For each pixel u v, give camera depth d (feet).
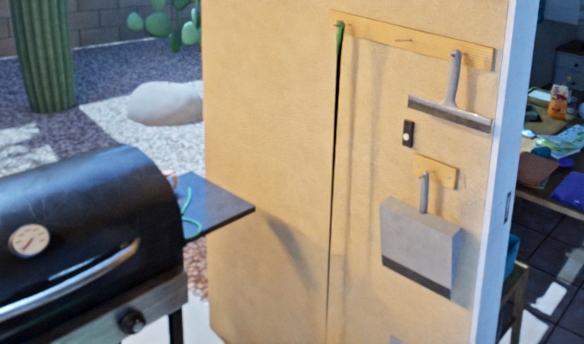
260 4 5.595
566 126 9.269
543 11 13.935
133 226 4.155
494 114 4.308
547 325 7.874
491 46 4.232
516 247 6.626
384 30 4.715
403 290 5.120
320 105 5.341
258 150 5.972
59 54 12.828
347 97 5.130
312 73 5.334
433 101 4.328
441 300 4.888
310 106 5.419
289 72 5.510
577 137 8.594
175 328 4.677
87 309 3.910
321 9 5.141
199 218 5.017
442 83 4.528
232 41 5.931
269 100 5.744
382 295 5.280
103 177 4.241
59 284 3.706
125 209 4.165
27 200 3.807
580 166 7.824
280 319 6.236
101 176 4.246
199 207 5.193
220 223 4.994
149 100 13.376
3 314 3.280
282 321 6.222
